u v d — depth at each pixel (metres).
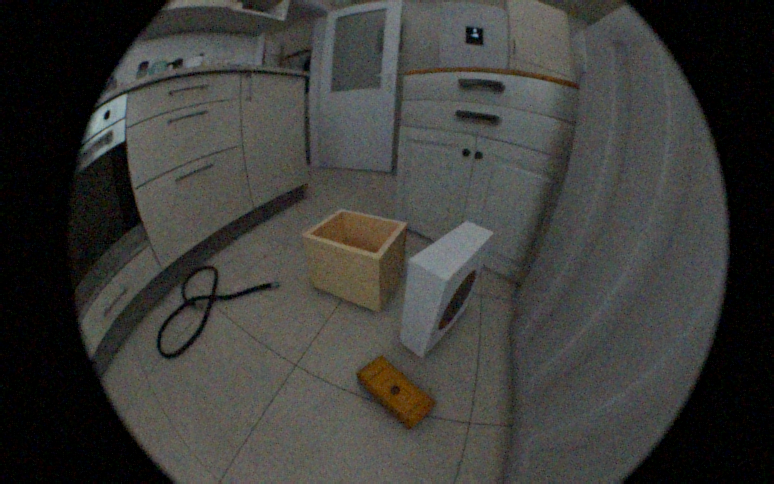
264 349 0.442
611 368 0.128
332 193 1.495
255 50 0.840
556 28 0.700
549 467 0.106
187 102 0.365
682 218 0.055
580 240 0.301
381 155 2.024
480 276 0.777
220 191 0.698
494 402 0.360
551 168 0.514
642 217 0.134
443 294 0.350
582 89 0.238
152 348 0.259
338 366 0.444
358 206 1.297
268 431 0.252
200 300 0.518
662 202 0.092
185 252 0.557
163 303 0.433
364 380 0.374
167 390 0.187
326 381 0.403
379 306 0.596
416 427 0.321
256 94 0.690
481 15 0.887
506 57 1.064
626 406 0.064
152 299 0.395
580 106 0.265
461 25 1.009
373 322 0.577
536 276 0.472
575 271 0.302
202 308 0.488
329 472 0.204
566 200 0.366
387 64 1.504
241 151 0.749
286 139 1.016
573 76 1.210
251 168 0.844
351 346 0.500
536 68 1.053
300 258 0.808
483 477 0.190
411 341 0.483
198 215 0.605
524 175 0.590
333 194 1.477
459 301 0.495
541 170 0.545
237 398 0.294
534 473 0.121
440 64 1.280
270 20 0.626
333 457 0.240
